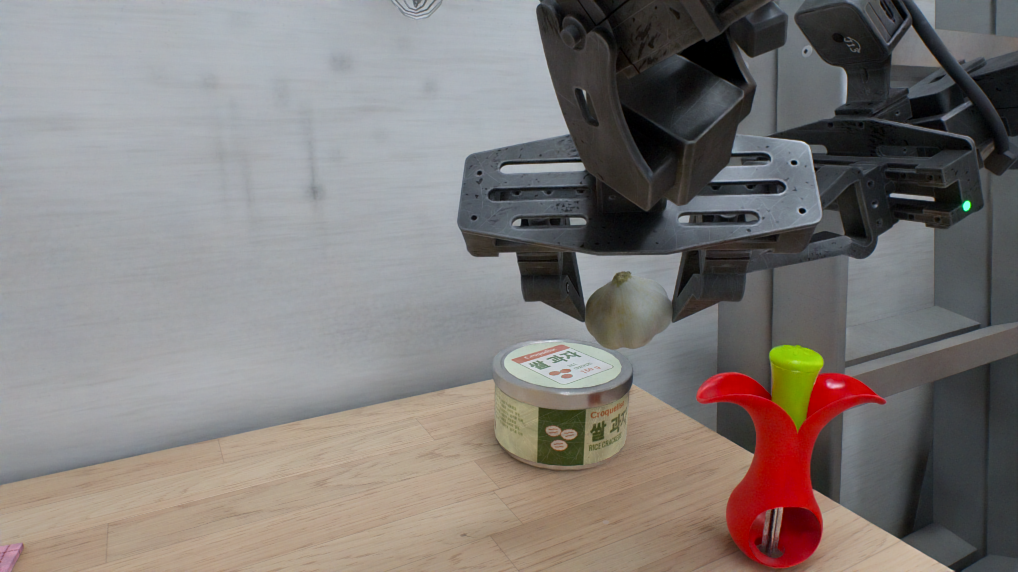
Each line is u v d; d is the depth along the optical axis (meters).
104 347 0.482
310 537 0.408
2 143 0.424
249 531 0.413
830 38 0.387
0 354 0.452
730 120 0.213
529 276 0.312
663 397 0.786
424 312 0.602
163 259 0.486
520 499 0.450
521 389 0.473
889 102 0.386
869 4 0.358
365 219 0.554
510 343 0.658
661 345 0.763
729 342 0.649
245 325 0.527
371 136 0.539
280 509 0.436
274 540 0.405
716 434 0.540
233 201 0.500
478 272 0.620
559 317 0.680
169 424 0.517
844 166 0.356
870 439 1.044
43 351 0.464
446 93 0.562
